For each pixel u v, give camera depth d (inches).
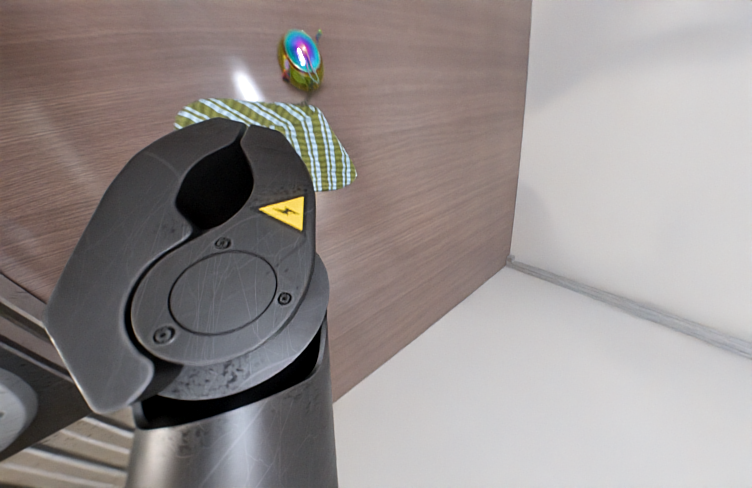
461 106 11.11
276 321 2.14
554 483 7.98
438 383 13.02
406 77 8.74
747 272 8.91
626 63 9.56
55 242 4.74
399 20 7.73
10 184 4.03
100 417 5.47
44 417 4.47
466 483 8.68
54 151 4.28
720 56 7.17
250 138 3.28
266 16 5.61
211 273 2.05
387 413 12.13
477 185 14.46
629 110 10.25
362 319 12.33
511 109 13.80
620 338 12.50
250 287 2.16
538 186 16.41
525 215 18.59
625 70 9.70
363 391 13.73
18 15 3.37
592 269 15.51
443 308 17.67
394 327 14.48
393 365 14.99
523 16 11.47
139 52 4.53
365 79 7.82
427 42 8.71
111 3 4.01
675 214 10.42
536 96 13.69
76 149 4.48
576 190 14.18
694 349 10.71
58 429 4.70
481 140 13.06
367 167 9.17
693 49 7.67
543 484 8.04
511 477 8.49
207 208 2.91
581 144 12.76
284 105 6.46
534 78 13.29
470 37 9.88
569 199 14.84
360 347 13.10
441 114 10.51
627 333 12.65
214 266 2.09
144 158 2.22
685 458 7.43
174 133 2.64
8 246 4.28
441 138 11.07
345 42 6.99
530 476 8.36
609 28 9.46
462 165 12.81
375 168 9.41
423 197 11.80
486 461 9.17
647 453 7.91
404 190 10.83
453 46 9.52
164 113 5.16
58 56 3.85
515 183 17.63
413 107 9.44
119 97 4.61
